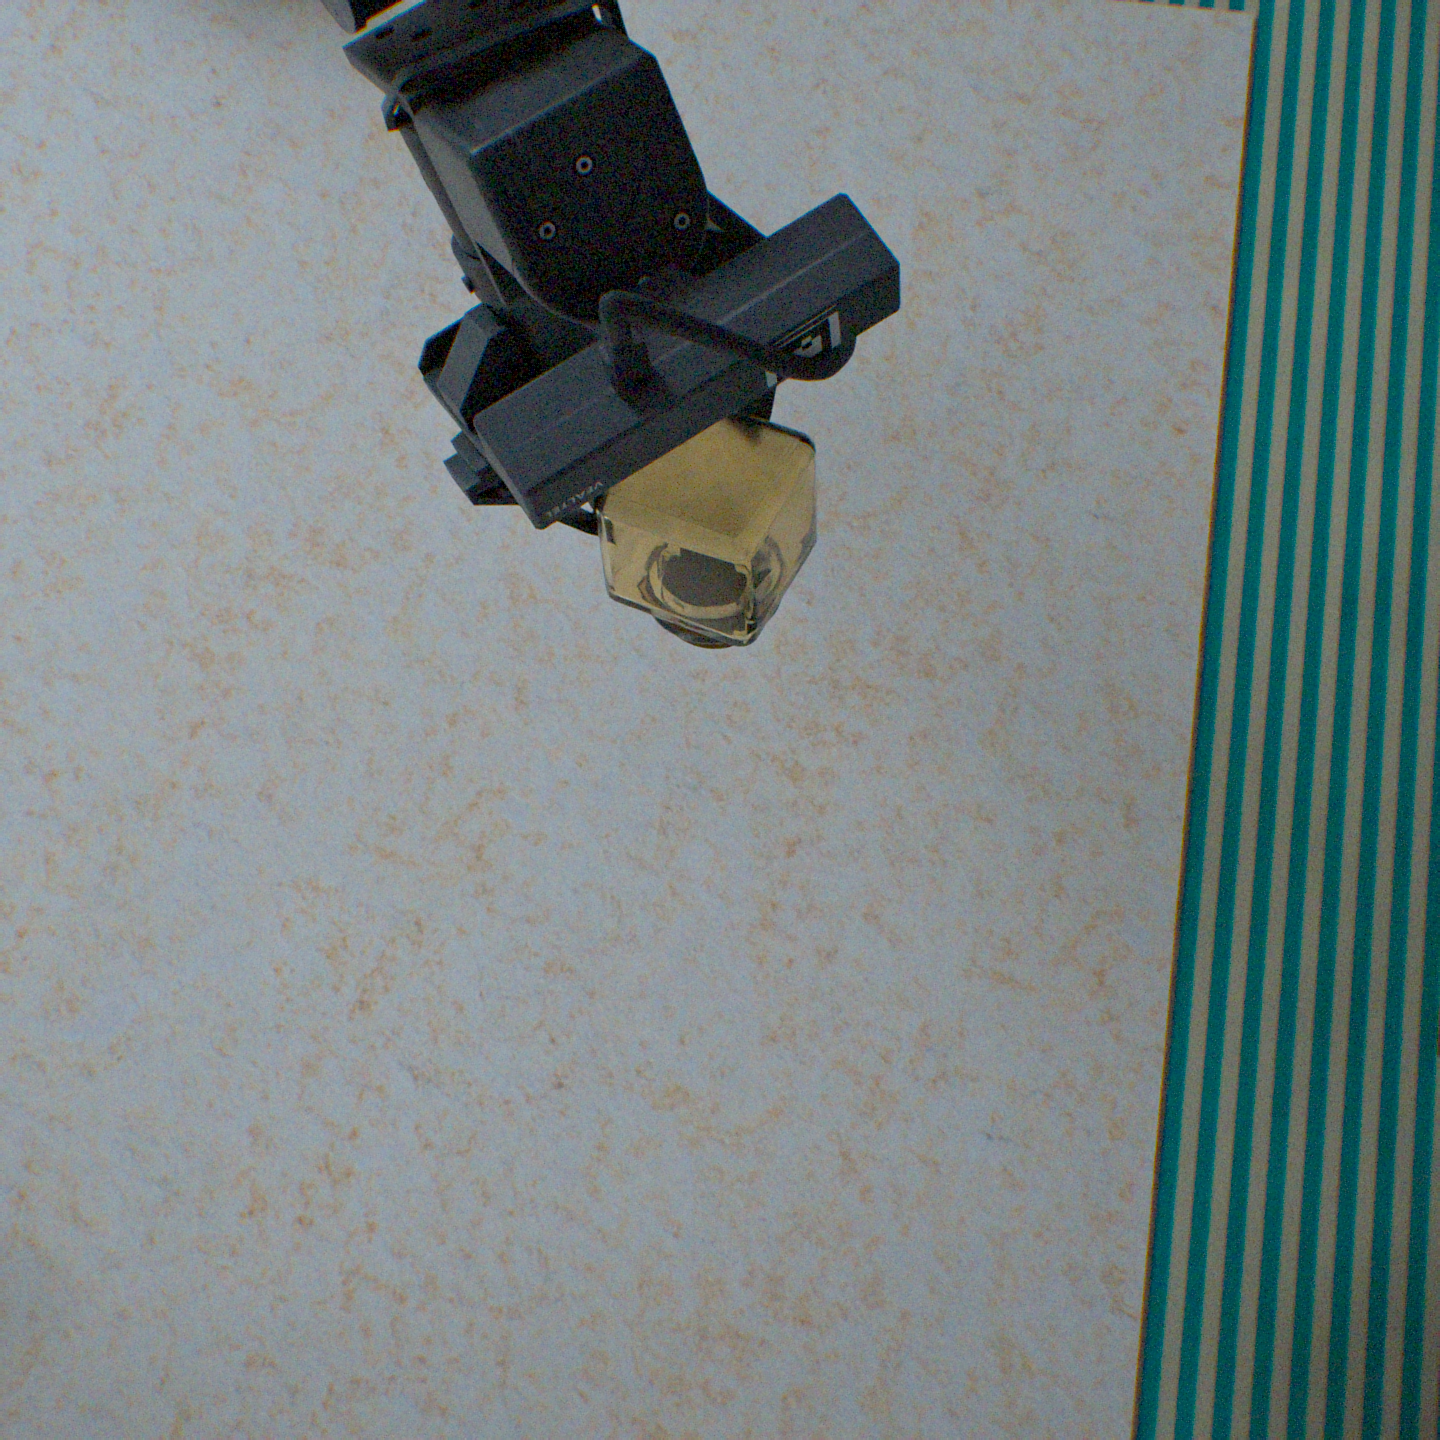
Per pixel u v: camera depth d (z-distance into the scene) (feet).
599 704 3.375
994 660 3.365
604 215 2.062
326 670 3.415
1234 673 3.349
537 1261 3.120
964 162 3.637
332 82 3.747
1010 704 3.342
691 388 2.009
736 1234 3.117
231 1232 3.154
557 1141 3.171
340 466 3.522
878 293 2.048
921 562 3.421
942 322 3.548
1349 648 3.352
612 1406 3.053
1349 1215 3.093
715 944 3.249
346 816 3.339
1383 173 3.602
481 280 2.319
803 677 3.372
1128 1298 3.064
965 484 3.458
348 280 3.627
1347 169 3.608
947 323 3.547
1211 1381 3.033
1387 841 3.256
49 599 3.475
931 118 3.666
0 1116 3.223
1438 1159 3.110
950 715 3.341
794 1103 3.171
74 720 3.410
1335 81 3.661
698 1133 3.164
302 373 3.577
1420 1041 3.163
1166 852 3.258
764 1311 3.083
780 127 3.676
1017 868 3.262
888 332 3.547
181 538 3.497
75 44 3.797
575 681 3.388
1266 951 3.214
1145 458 3.456
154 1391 3.091
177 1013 3.258
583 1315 3.093
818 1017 3.208
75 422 3.570
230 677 3.419
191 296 3.632
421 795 3.344
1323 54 3.678
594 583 3.437
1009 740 3.324
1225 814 3.281
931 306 3.558
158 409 3.570
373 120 3.720
